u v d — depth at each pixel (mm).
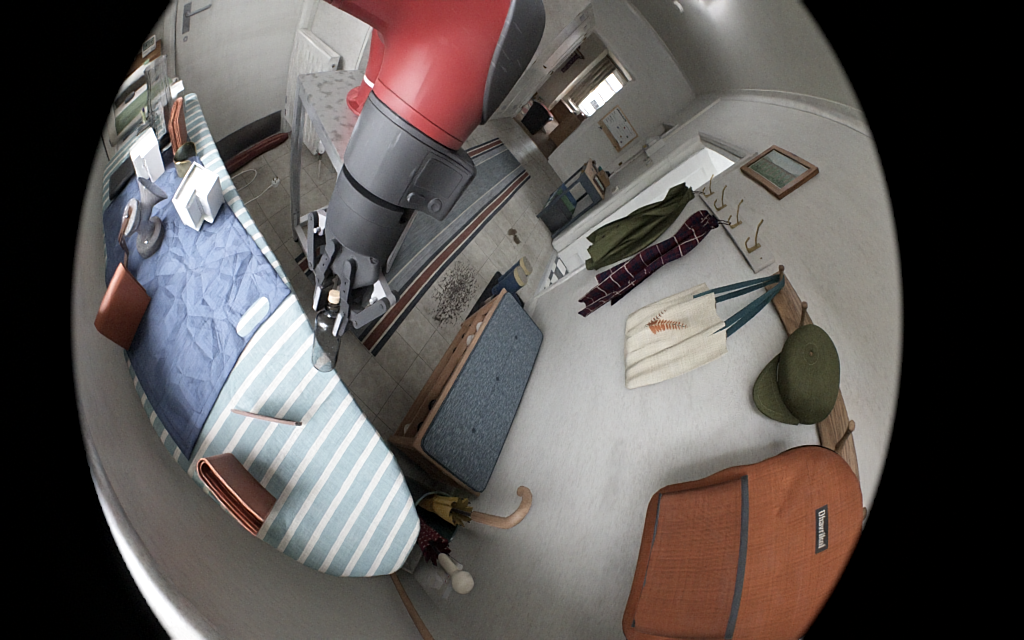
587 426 777
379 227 173
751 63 520
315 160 1270
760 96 649
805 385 167
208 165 231
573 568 451
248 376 252
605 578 374
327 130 473
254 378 258
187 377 172
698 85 1681
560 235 2757
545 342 1432
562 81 4858
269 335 291
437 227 1779
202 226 222
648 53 1979
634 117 2710
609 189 2477
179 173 167
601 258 1355
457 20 82
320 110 470
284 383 290
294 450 270
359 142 131
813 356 161
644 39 1869
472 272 1864
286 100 941
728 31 513
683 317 619
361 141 130
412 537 331
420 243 1637
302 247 1006
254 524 147
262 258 304
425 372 1387
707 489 221
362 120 126
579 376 992
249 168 932
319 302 247
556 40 1998
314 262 223
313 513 253
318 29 671
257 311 285
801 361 189
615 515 481
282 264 1013
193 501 137
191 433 155
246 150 868
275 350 293
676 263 881
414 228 1642
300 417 292
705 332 502
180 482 129
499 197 2436
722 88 1183
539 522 641
